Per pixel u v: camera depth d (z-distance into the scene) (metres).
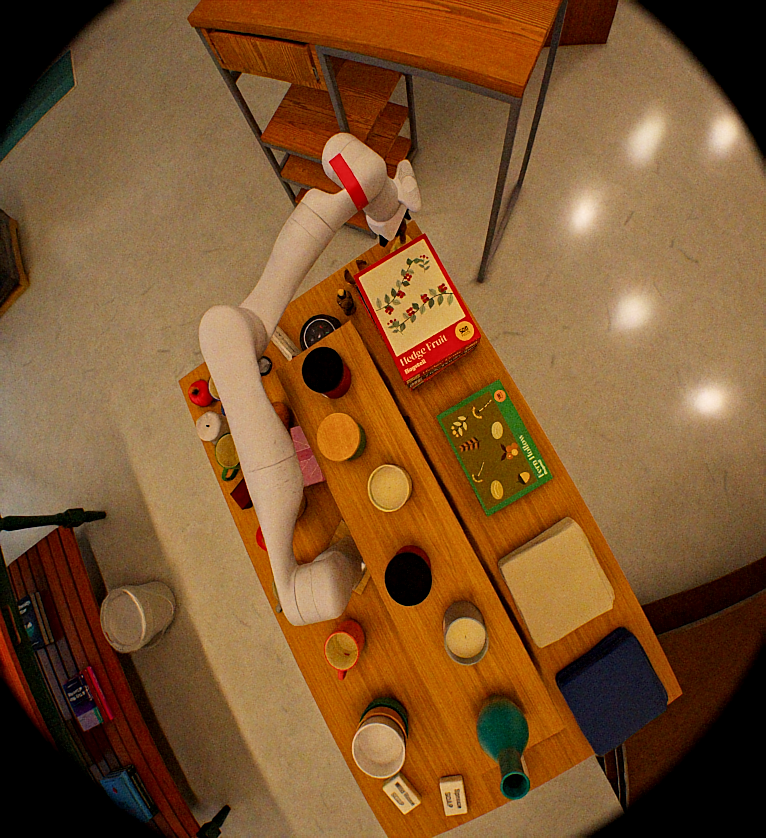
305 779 1.571
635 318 1.638
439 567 0.748
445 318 0.853
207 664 1.715
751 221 1.601
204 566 1.785
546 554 0.836
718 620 1.041
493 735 0.591
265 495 0.609
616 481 1.558
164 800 1.453
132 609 1.583
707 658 1.029
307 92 1.516
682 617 1.298
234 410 0.600
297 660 0.946
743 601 1.054
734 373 1.532
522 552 0.850
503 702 0.642
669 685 0.798
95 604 1.638
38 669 1.191
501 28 0.843
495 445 0.899
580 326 1.672
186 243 2.064
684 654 1.046
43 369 2.117
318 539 0.982
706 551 1.454
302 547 0.986
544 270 1.733
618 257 1.687
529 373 1.679
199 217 2.076
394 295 0.879
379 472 0.727
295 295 1.910
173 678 1.730
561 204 1.764
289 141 1.490
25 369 2.145
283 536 0.635
